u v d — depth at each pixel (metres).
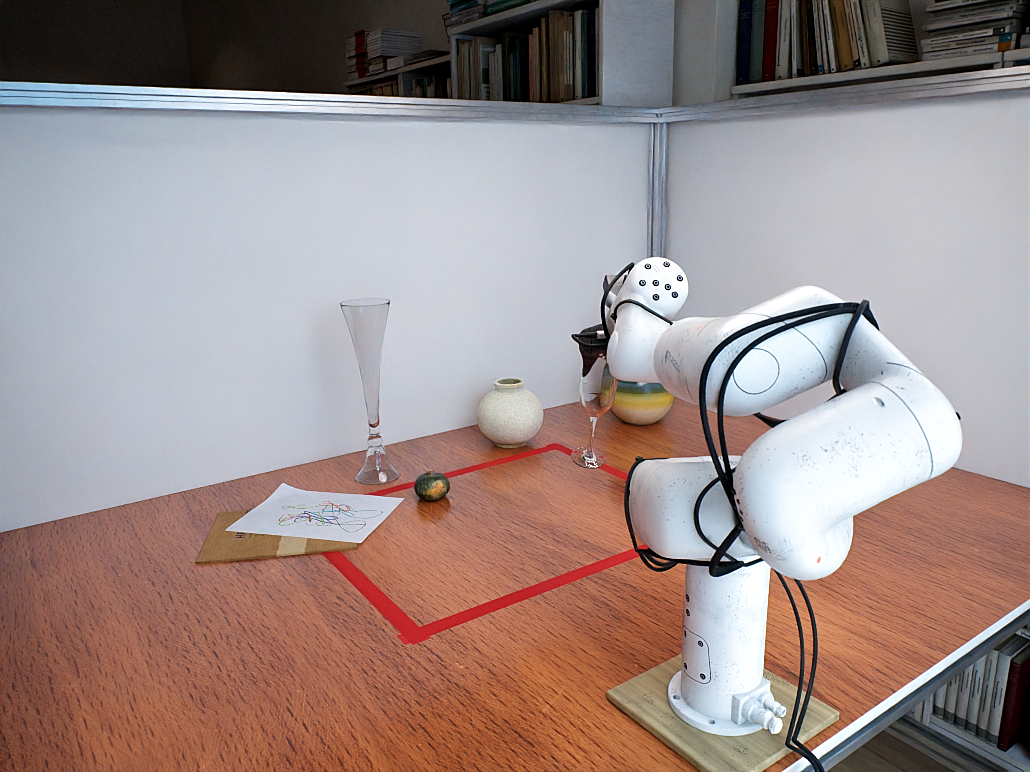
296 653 1.089
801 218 1.922
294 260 1.720
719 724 0.897
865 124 1.750
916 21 2.052
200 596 1.246
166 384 1.616
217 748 0.908
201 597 1.243
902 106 1.676
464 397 2.049
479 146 1.931
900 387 0.574
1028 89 1.476
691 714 0.915
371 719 0.951
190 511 1.573
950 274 1.650
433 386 1.988
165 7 7.237
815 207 1.886
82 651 1.104
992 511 1.486
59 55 6.826
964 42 1.751
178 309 1.601
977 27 1.744
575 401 2.276
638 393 1.986
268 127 1.634
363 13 4.482
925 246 1.684
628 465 1.768
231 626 1.159
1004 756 1.942
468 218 1.952
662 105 2.326
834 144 1.819
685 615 0.919
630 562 1.324
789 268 1.974
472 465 1.791
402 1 4.116
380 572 1.310
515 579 1.277
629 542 1.397
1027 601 1.178
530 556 1.353
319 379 1.808
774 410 2.083
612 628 1.132
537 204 2.064
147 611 1.205
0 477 1.476
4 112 1.372
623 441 1.929
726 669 0.888
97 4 6.919
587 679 1.018
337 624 1.158
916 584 1.231
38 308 1.459
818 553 0.580
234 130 1.597
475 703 0.976
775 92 2.279
